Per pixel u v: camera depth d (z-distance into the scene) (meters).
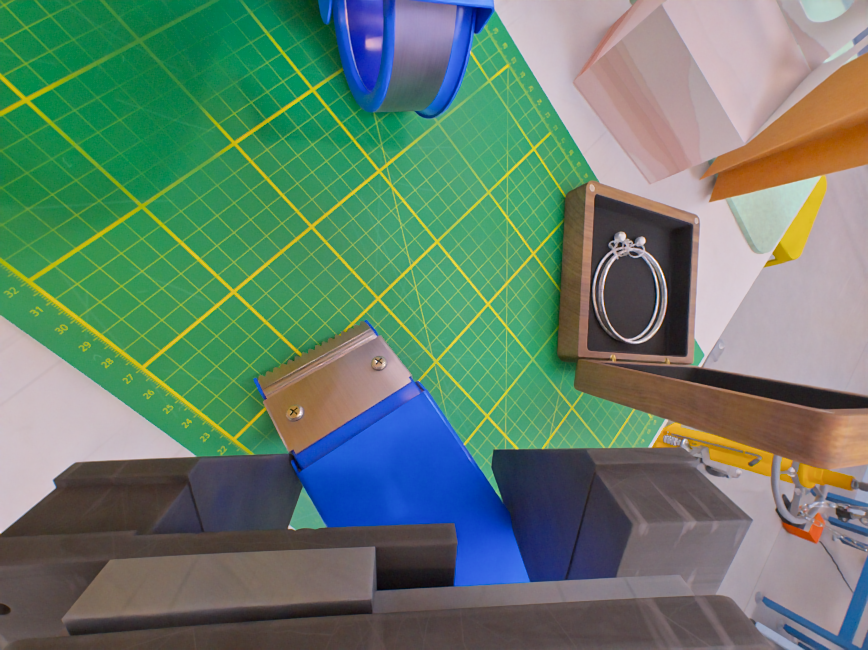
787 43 0.202
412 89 0.154
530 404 0.237
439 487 0.139
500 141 0.226
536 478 0.114
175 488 0.071
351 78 0.177
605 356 0.236
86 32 0.146
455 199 0.214
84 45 0.146
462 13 0.136
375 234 0.195
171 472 0.072
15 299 0.139
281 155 0.175
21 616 0.057
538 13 0.241
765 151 0.261
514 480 0.137
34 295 0.141
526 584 0.058
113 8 0.150
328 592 0.050
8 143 0.138
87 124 0.147
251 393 0.171
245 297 0.170
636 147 0.266
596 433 0.262
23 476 0.142
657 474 0.080
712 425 0.154
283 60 0.175
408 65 0.142
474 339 0.220
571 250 0.236
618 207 0.250
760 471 1.238
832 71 0.190
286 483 0.134
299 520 0.180
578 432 0.255
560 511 0.097
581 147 0.257
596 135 0.263
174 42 0.158
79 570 0.054
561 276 0.244
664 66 0.216
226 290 0.167
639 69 0.224
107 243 0.149
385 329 0.198
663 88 0.226
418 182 0.204
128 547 0.056
